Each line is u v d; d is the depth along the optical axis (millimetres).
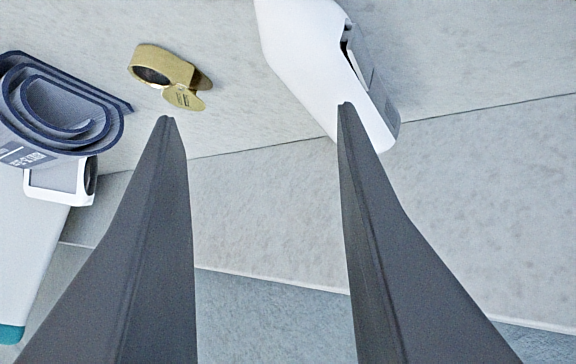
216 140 378
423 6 171
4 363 750
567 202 185
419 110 248
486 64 196
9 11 252
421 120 255
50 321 66
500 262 196
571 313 170
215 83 276
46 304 702
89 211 621
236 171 380
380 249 70
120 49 264
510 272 191
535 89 204
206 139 382
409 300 64
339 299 290
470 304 63
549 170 194
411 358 59
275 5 155
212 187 399
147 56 245
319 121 217
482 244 204
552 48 176
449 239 217
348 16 187
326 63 172
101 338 63
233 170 384
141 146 451
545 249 184
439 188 231
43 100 348
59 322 65
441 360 59
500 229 201
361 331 91
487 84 209
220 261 350
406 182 247
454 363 59
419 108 246
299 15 158
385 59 210
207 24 217
